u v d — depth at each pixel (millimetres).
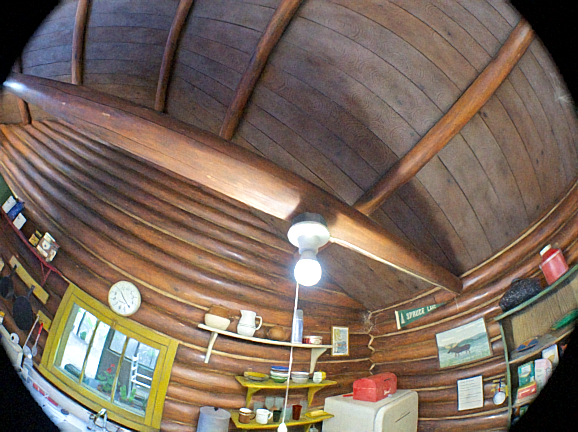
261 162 441
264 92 1205
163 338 818
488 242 825
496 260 761
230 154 405
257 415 652
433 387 708
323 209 481
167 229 1351
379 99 876
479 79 392
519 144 415
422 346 1065
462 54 406
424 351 1007
